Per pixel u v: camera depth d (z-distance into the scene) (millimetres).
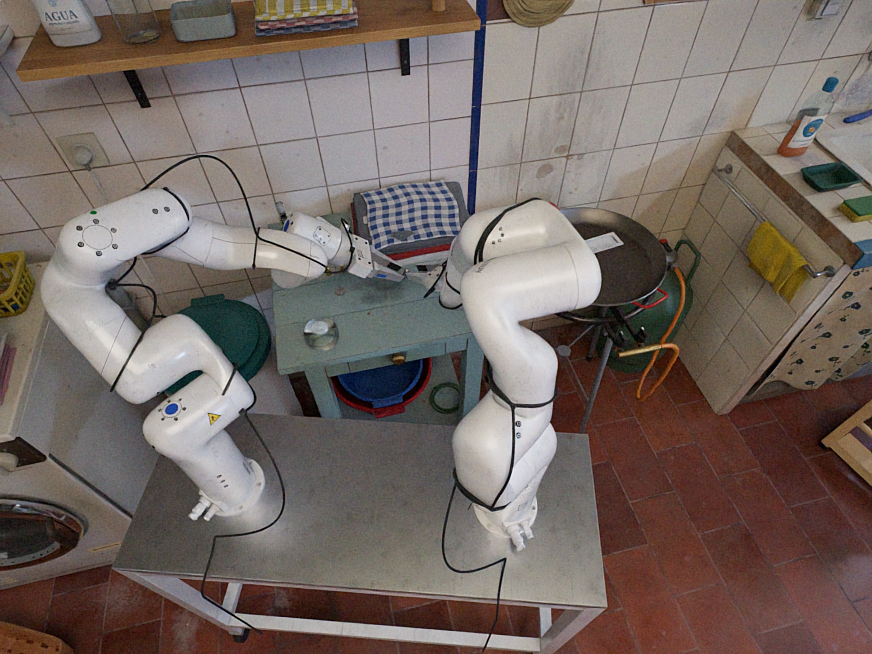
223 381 865
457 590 957
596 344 2246
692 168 1798
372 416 1842
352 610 1648
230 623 1443
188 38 992
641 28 1373
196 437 842
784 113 1707
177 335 835
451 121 1451
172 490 1077
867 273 1546
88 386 1428
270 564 987
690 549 1751
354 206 1523
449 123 1454
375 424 1166
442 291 984
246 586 1693
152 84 1203
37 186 1322
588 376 2176
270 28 996
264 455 1123
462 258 762
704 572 1707
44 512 1314
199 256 919
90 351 788
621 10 1325
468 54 1320
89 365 1454
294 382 2169
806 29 1489
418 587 961
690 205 1939
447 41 1284
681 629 1608
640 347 1396
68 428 1299
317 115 1349
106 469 1437
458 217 1454
